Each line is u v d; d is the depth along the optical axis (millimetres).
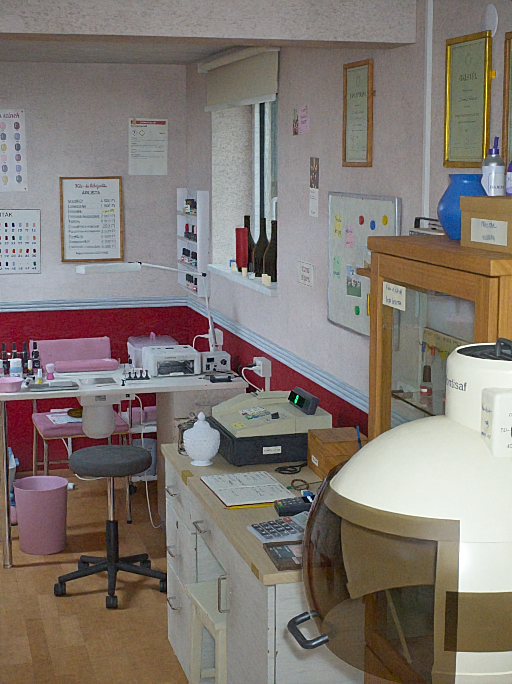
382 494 1494
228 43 3224
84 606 4508
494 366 1522
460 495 1453
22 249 6082
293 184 4390
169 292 6334
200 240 5784
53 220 6108
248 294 5106
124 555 5089
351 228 3753
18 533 5383
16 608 4485
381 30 3184
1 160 5989
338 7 3142
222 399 5045
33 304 6141
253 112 5666
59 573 4866
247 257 5260
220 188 5710
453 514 1441
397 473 1503
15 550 5149
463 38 2893
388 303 2548
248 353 5150
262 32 3097
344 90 3757
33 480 5240
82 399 4982
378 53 3494
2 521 4897
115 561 4675
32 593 4641
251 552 2874
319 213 4104
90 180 6122
